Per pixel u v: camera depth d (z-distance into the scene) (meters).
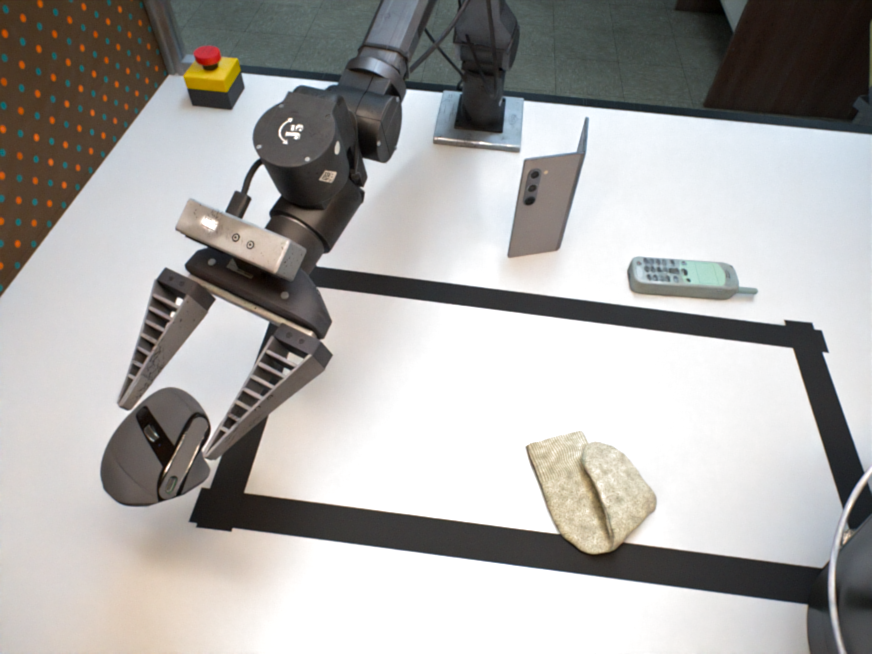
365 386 0.667
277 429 0.631
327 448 0.619
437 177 0.894
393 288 0.756
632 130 0.982
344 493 0.590
